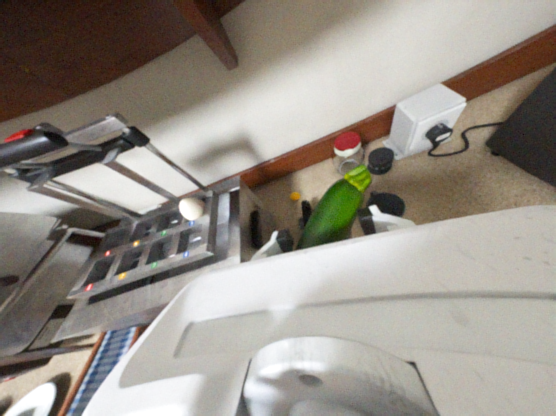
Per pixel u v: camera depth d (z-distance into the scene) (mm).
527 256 64
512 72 518
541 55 504
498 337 52
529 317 54
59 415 449
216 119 480
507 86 539
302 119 518
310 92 464
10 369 501
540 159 389
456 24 426
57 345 552
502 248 68
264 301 86
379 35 405
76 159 296
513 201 403
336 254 94
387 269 75
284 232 155
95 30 337
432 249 76
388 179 517
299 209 573
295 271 95
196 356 77
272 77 424
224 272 121
